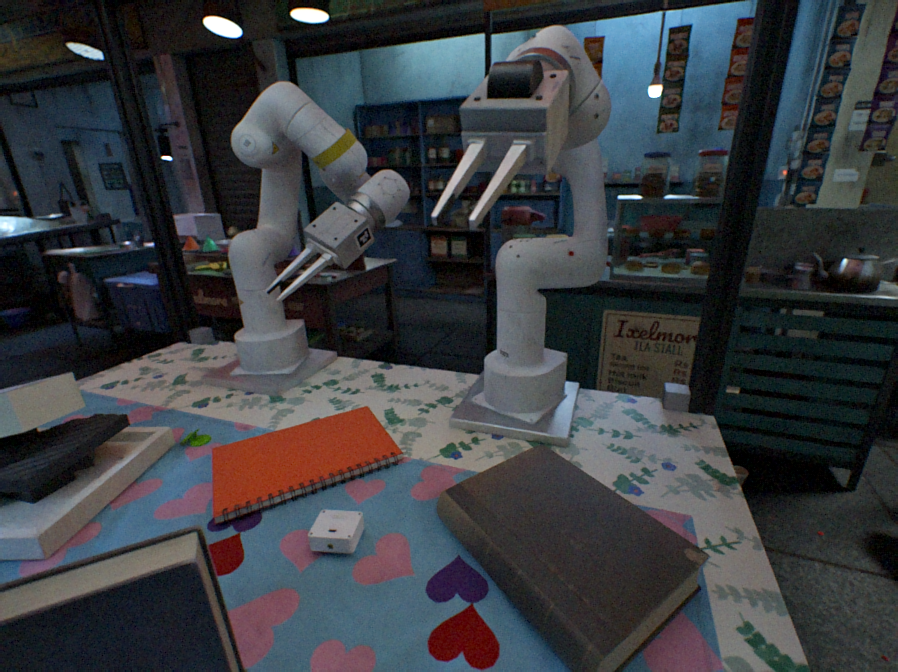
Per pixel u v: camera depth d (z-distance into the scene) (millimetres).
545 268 641
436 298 4885
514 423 686
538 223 4534
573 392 781
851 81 2407
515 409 700
